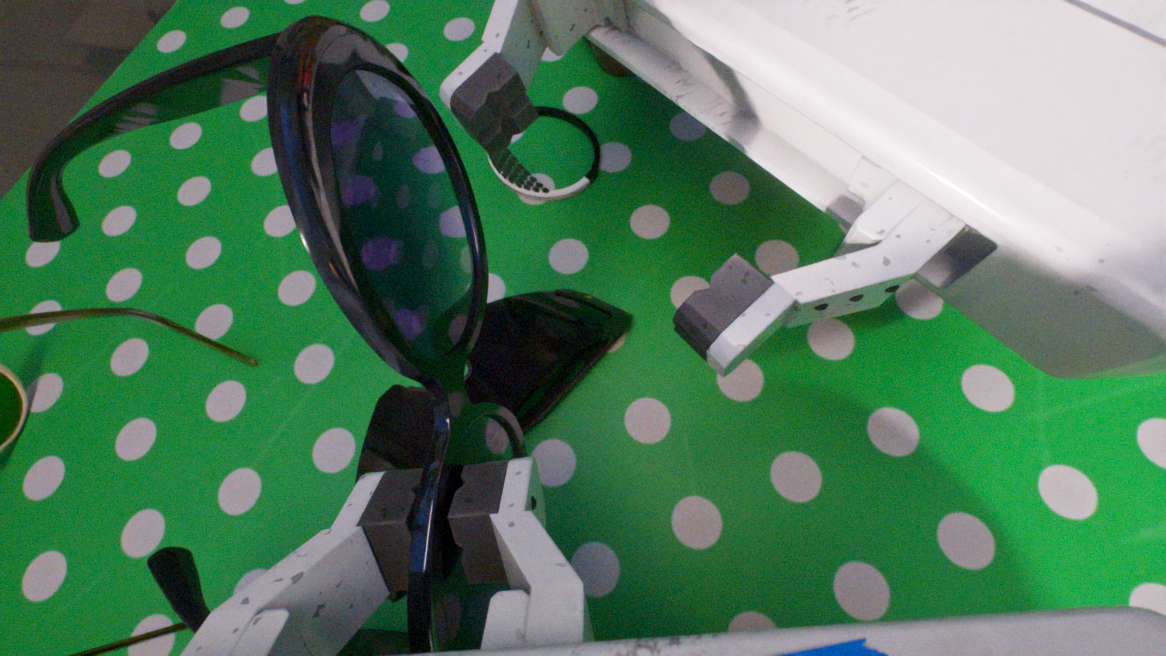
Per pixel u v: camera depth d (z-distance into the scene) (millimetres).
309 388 247
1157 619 54
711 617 196
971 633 55
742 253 250
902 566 196
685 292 246
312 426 240
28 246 296
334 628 91
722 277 100
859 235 96
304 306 264
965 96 89
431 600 89
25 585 226
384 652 137
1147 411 207
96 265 286
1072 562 191
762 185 263
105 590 222
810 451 214
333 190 79
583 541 210
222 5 358
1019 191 83
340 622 92
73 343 269
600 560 207
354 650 140
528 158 284
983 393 216
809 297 95
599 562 207
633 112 288
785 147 126
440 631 91
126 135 321
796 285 96
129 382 258
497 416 130
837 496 207
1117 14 89
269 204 290
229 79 107
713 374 230
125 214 298
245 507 229
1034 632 54
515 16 131
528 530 87
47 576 227
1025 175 83
